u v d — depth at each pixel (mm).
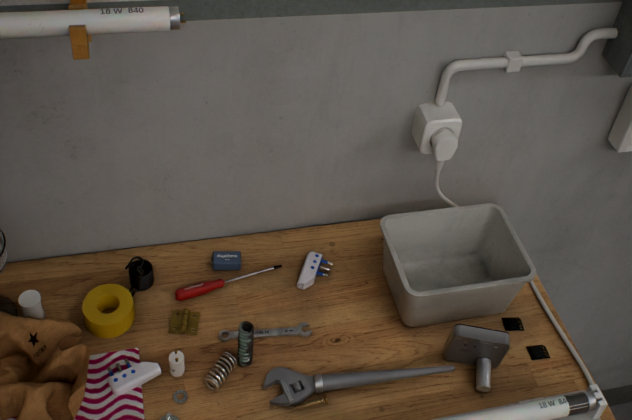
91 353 1074
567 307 1715
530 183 1382
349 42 1066
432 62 1130
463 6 1076
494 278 1243
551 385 1125
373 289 1215
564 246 1548
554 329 1200
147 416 1017
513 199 1401
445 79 1136
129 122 1060
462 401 1089
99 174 1108
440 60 1132
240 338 1050
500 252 1225
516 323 1197
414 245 1236
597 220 1517
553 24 1142
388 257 1182
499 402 1094
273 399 1047
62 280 1157
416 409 1071
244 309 1158
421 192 1321
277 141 1155
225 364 1058
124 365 1066
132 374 1036
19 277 1152
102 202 1146
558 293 1665
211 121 1096
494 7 1091
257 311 1158
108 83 1009
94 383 1040
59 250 1189
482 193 1366
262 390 1064
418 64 1126
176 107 1064
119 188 1136
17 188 1086
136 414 1016
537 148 1322
